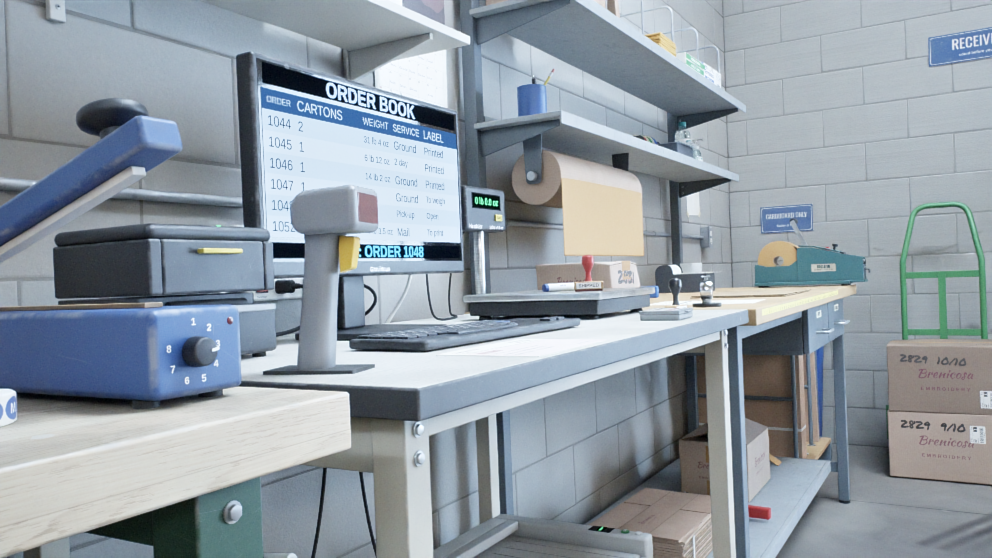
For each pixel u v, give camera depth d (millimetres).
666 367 3608
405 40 1688
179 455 479
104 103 603
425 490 763
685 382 3838
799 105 4454
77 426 505
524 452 2438
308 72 1236
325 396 592
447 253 1551
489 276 2169
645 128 3458
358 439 772
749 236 4608
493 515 2011
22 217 663
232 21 1505
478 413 859
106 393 578
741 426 1812
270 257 1063
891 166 4233
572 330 1307
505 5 2062
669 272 3137
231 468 512
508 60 2421
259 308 998
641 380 3328
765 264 3367
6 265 1141
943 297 3889
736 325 1649
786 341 2570
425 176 1495
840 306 3183
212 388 594
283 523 1579
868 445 4328
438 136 1536
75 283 976
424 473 763
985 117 4018
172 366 563
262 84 1154
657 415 3481
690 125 3609
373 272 1357
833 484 3606
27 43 1177
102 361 578
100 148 608
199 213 1428
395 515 745
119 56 1302
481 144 2151
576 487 2749
